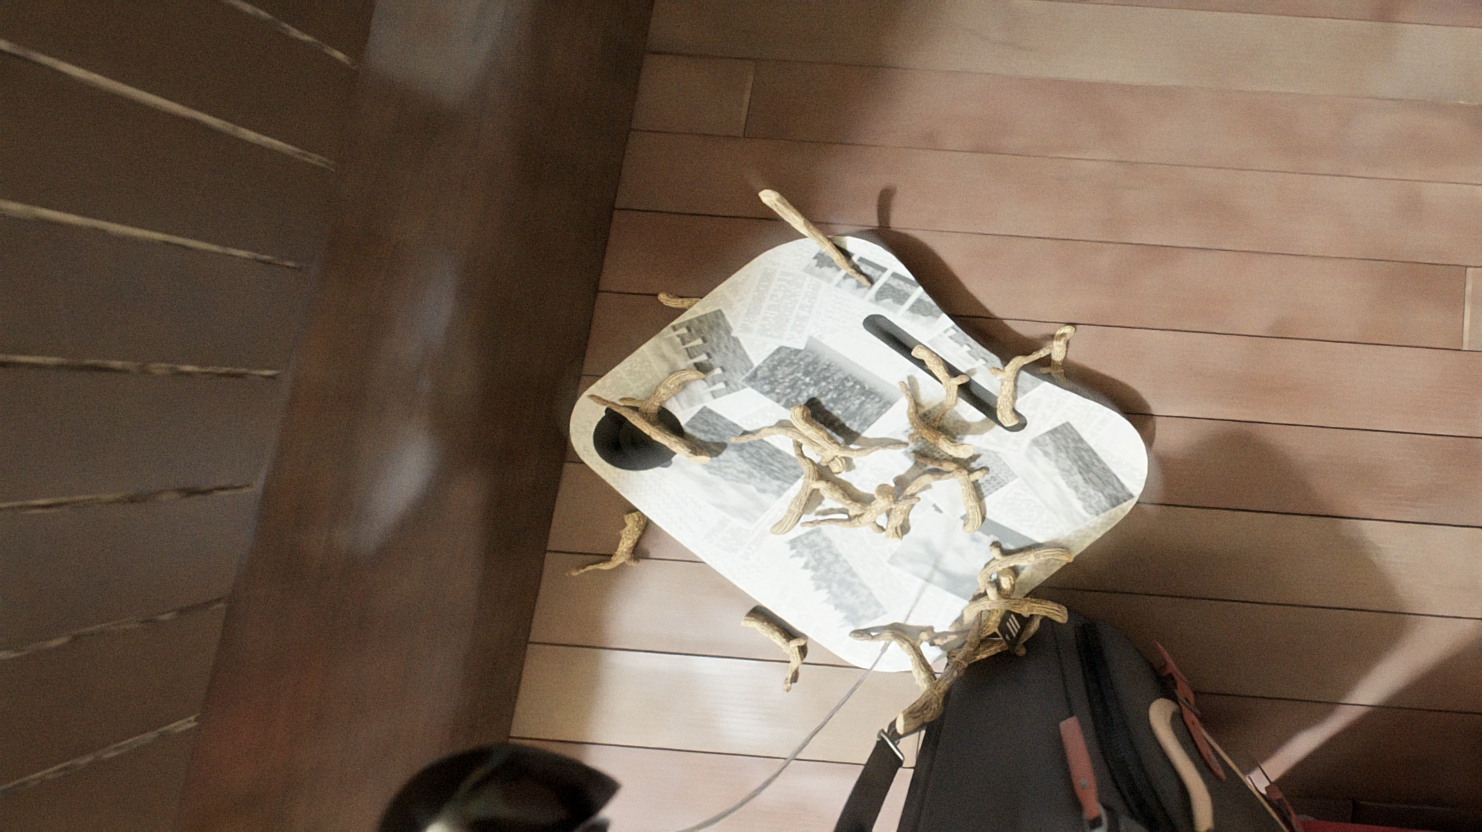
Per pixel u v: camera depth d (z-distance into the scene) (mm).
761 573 337
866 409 346
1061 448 344
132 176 199
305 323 251
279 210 238
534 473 375
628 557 382
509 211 335
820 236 330
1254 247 412
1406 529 393
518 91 332
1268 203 415
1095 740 232
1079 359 405
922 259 412
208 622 232
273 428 245
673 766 380
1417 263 414
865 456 329
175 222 210
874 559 338
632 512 384
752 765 380
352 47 255
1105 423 345
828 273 354
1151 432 400
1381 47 426
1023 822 185
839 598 336
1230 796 218
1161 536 393
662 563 393
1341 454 398
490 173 321
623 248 414
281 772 259
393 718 305
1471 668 383
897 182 417
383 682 298
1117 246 412
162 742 223
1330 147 419
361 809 295
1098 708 256
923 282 410
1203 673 384
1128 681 272
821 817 377
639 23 418
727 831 376
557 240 371
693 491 342
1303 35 427
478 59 307
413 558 305
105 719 208
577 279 391
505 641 369
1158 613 388
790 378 348
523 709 384
